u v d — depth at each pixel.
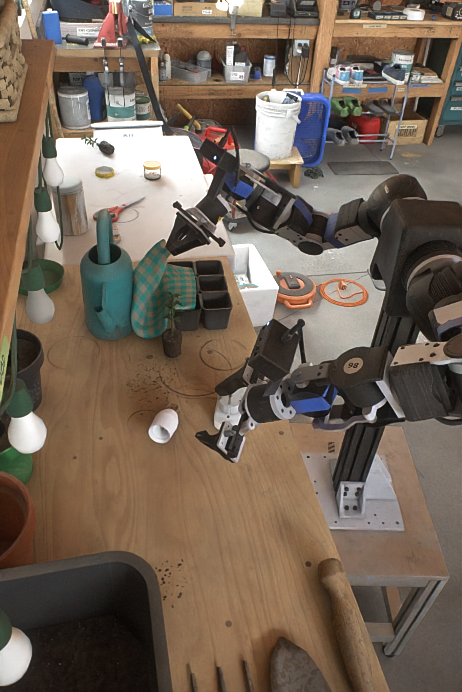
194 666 0.663
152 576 0.572
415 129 4.584
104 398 0.994
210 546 0.783
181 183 1.833
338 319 2.711
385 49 4.659
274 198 1.111
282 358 0.678
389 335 1.004
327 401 0.714
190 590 0.733
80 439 0.920
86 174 1.850
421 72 4.377
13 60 0.620
